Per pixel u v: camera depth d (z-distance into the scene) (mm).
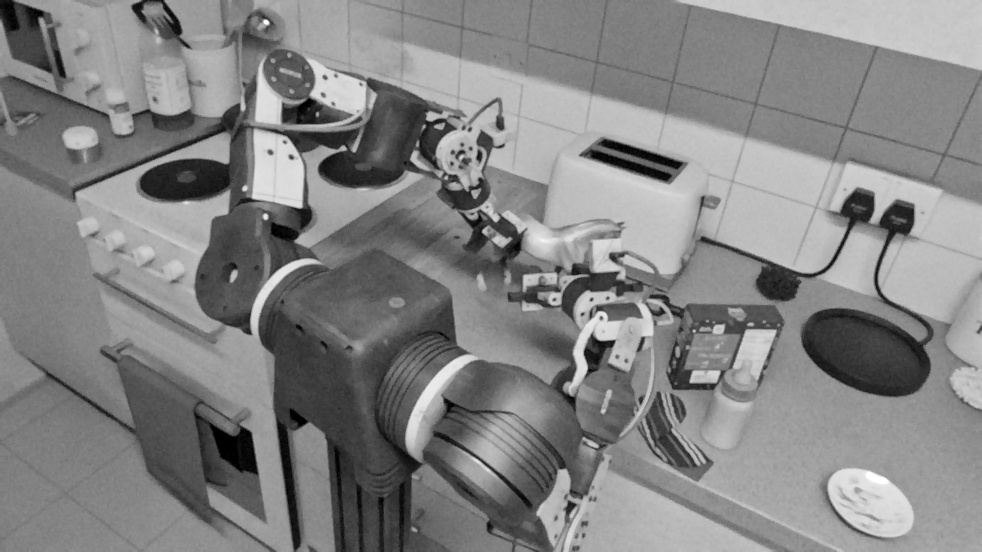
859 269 1249
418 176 1528
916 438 972
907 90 1084
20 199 1558
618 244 786
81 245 1503
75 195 1378
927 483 906
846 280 1270
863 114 1132
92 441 1971
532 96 1431
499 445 518
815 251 1275
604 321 748
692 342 963
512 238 921
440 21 1461
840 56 1111
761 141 1236
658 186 1132
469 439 522
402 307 584
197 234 1276
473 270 1221
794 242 1288
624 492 985
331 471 719
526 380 539
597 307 775
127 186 1396
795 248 1292
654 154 1234
